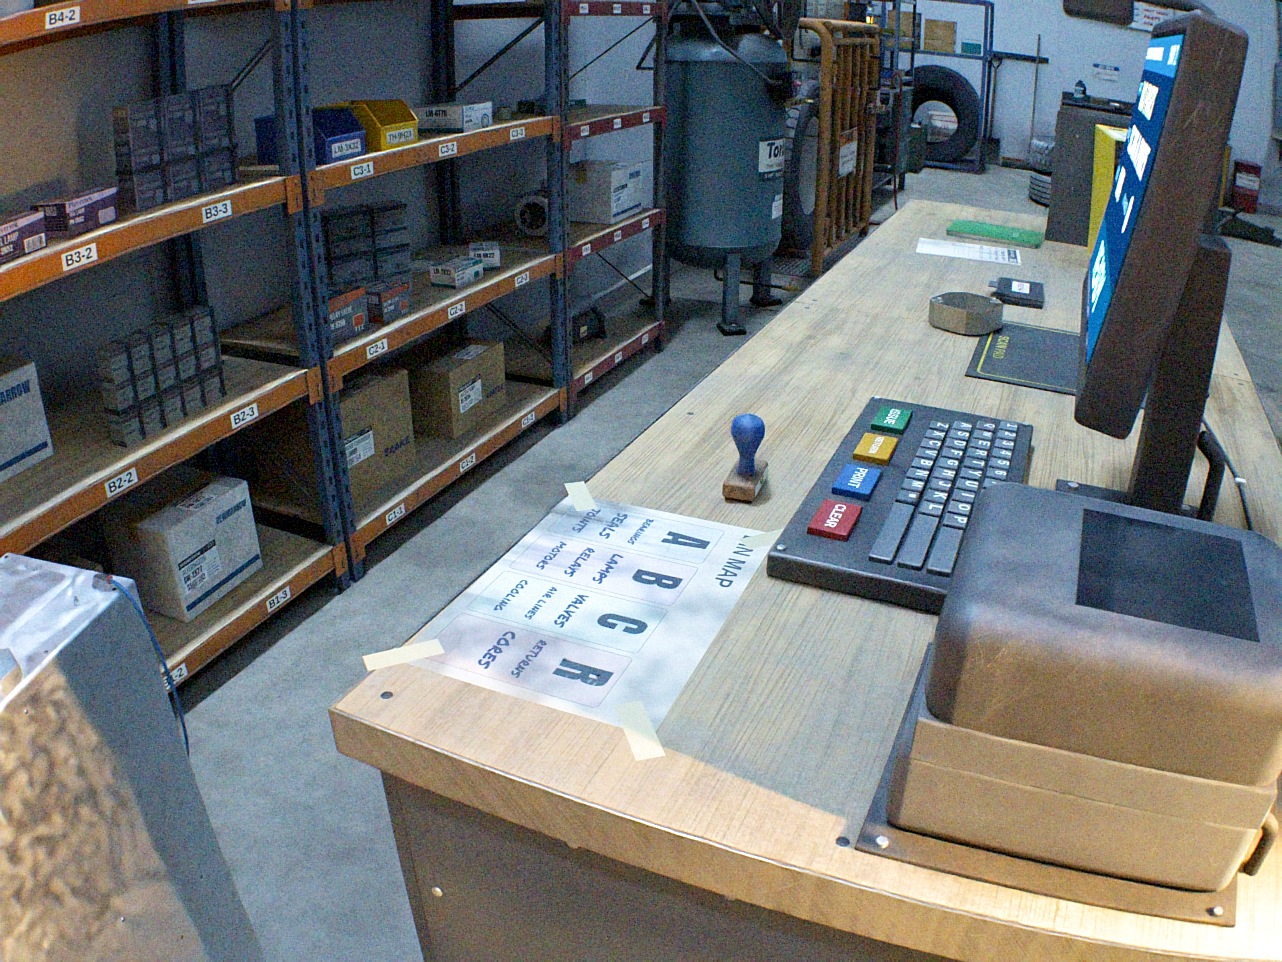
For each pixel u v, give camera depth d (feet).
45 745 2.926
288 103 6.595
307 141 6.880
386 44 9.741
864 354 4.458
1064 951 1.618
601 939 2.285
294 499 8.864
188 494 7.303
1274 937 1.487
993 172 31.431
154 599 7.156
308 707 6.992
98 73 6.573
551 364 11.477
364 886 5.496
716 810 1.955
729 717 2.220
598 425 11.655
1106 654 1.540
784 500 3.171
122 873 3.339
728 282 14.528
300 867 5.593
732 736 2.161
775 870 1.826
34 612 3.191
